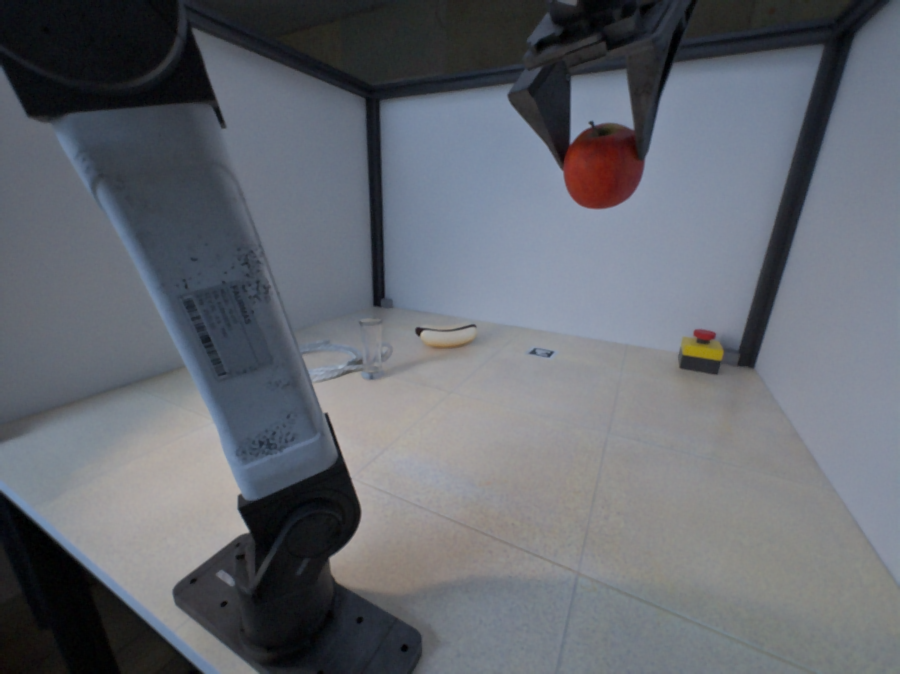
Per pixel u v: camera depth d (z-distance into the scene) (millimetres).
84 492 415
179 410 585
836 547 370
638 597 317
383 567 337
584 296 957
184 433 527
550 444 524
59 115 139
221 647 273
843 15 603
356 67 2846
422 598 311
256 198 821
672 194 817
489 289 1071
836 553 364
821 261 591
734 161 755
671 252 846
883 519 364
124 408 587
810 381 555
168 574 326
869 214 483
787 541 376
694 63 744
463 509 405
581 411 614
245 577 252
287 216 898
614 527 387
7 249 514
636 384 718
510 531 379
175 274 175
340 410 598
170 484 430
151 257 169
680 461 495
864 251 479
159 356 703
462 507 408
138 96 146
